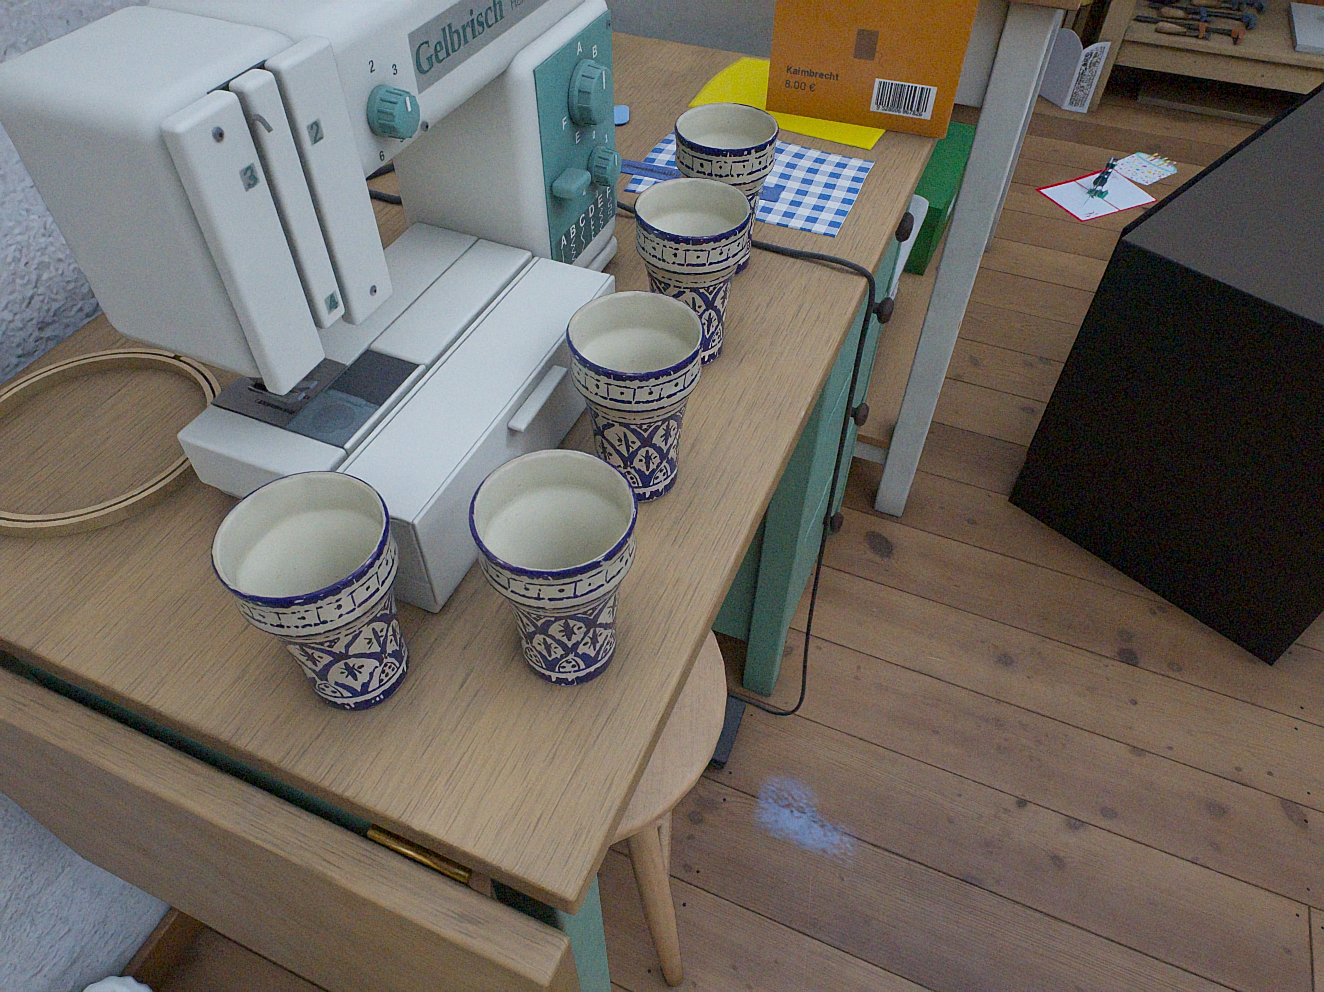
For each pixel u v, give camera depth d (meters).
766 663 1.279
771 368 0.684
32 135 0.378
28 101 0.367
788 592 1.148
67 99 0.360
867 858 1.182
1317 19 2.484
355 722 0.486
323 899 0.507
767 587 1.157
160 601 0.539
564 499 0.474
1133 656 1.389
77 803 0.640
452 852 0.448
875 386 1.570
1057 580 1.487
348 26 0.418
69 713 0.524
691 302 0.634
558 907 0.440
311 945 0.658
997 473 1.651
